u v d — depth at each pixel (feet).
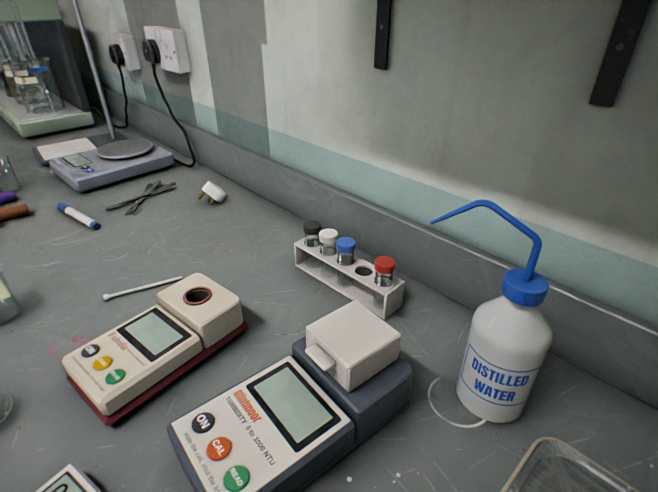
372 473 1.260
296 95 2.301
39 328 1.791
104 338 1.550
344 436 1.220
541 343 1.217
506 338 1.224
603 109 1.275
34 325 1.807
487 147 1.597
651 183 1.257
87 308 1.901
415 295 1.977
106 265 2.191
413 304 1.922
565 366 1.610
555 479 1.237
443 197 1.836
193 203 2.806
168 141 3.727
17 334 1.761
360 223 2.222
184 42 2.942
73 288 2.026
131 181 3.120
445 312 1.875
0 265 2.192
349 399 1.254
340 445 1.229
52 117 4.018
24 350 1.684
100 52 4.310
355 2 1.788
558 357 1.649
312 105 2.236
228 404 1.284
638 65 1.175
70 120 4.116
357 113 2.020
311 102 2.232
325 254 2.277
